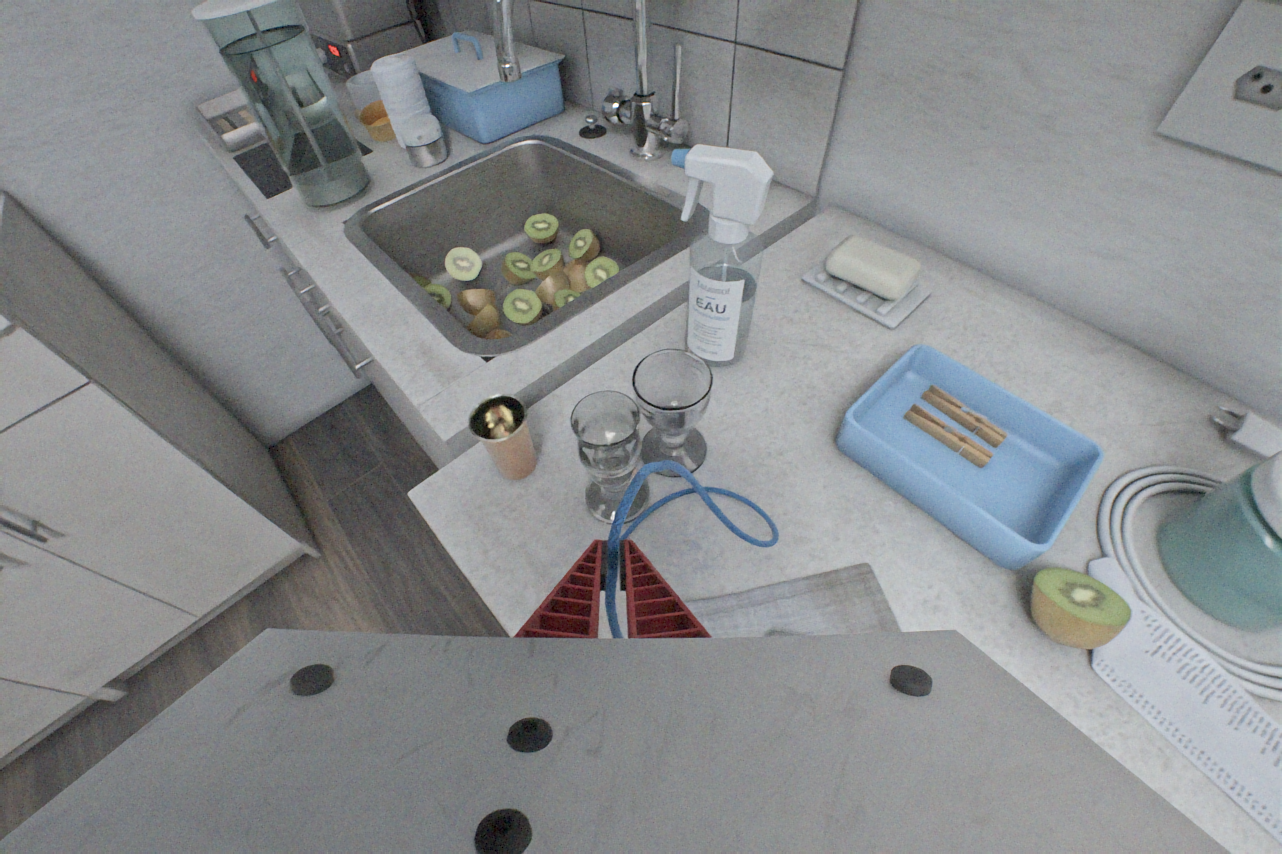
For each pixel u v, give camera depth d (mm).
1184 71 326
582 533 382
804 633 326
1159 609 306
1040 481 371
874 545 358
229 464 1157
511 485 412
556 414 451
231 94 1020
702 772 59
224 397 1433
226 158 881
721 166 336
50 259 899
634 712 70
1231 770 255
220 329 1321
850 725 66
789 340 484
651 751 62
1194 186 357
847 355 467
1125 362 438
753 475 400
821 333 486
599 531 382
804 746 62
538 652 84
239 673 75
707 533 375
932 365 420
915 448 398
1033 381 433
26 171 892
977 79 429
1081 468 358
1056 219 446
